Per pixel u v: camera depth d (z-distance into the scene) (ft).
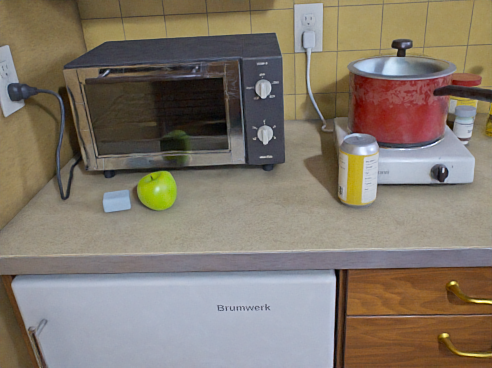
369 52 3.834
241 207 2.739
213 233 2.497
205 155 3.014
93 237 2.525
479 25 3.707
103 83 2.670
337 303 2.756
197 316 2.549
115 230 2.579
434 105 2.783
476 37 3.748
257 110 2.886
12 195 2.779
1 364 2.623
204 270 2.392
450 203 2.653
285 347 2.622
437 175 2.719
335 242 2.360
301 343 2.604
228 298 2.485
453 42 3.772
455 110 3.323
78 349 2.696
